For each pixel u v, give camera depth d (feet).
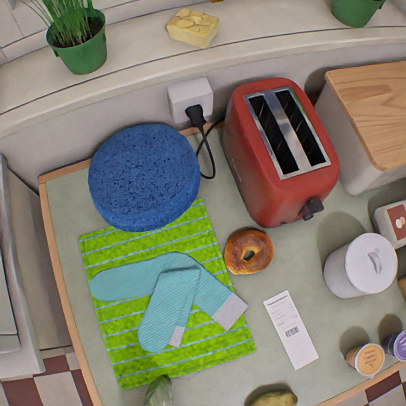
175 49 1.990
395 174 2.315
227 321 2.262
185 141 2.229
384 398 4.165
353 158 2.305
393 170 2.160
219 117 2.864
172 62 1.955
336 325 2.265
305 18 2.114
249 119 2.054
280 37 2.038
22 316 1.861
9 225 2.076
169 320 2.247
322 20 2.116
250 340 2.231
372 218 2.478
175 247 2.431
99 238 2.447
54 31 1.730
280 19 2.099
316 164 2.097
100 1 1.857
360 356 1.955
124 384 2.123
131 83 1.921
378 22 2.154
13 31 1.777
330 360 2.184
